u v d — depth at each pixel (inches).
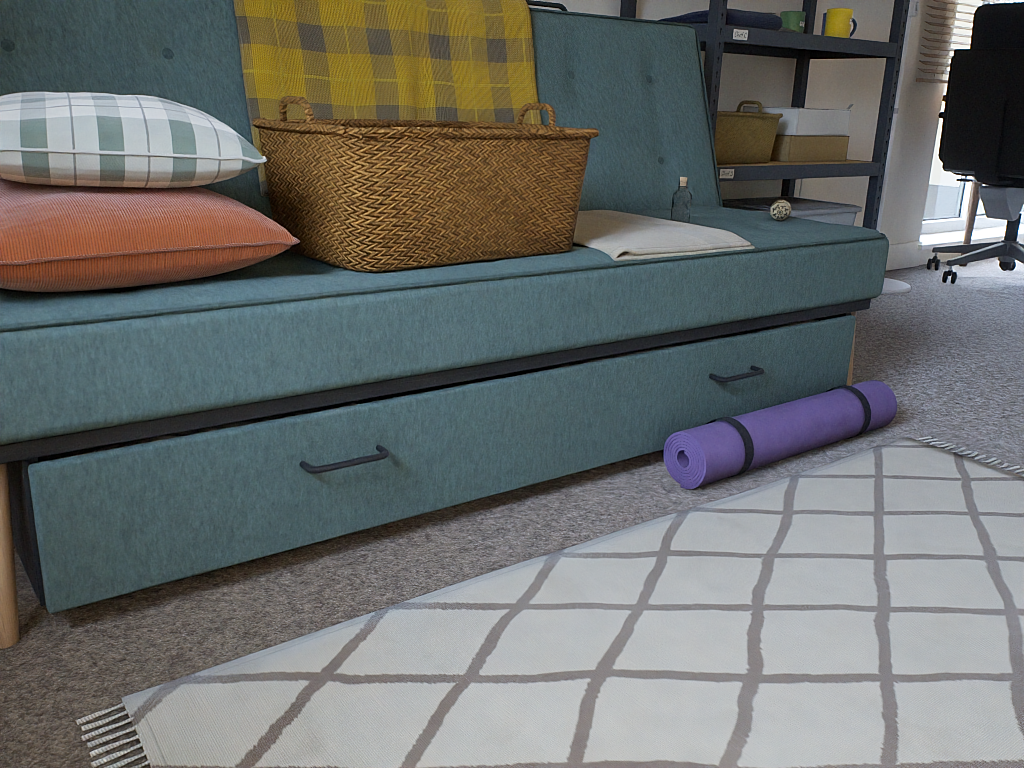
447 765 37.62
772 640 47.17
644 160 86.83
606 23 85.06
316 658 44.41
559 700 41.89
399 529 58.33
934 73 152.51
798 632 47.95
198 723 39.61
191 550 48.27
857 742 39.77
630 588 51.73
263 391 47.96
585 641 46.55
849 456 72.42
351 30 69.22
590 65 83.61
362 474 53.38
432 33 73.54
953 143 143.24
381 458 52.14
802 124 116.07
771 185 135.44
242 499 49.26
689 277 64.92
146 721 39.64
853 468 70.05
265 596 50.12
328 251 53.13
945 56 150.92
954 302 133.44
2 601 44.15
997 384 93.78
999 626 49.13
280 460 50.00
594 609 49.50
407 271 52.94
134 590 47.01
